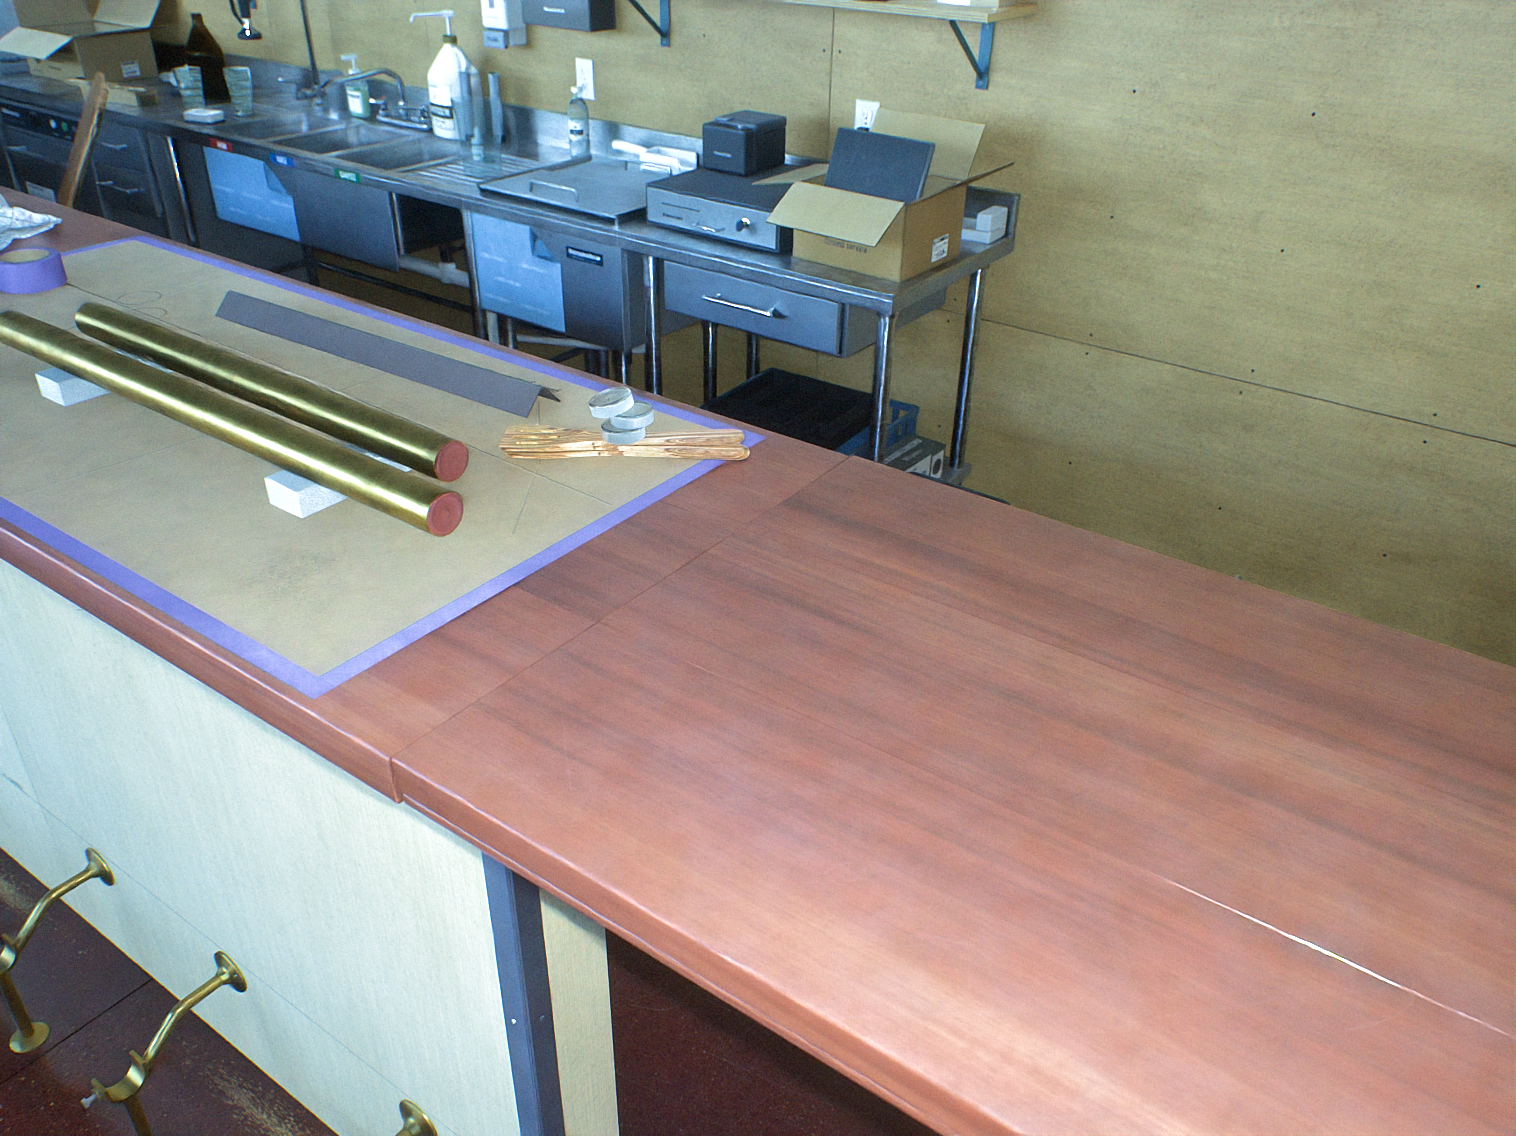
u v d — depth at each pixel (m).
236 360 1.553
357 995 1.573
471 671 1.103
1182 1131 0.721
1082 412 3.144
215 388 1.645
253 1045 1.940
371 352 1.728
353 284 4.757
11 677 1.876
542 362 1.754
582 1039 1.421
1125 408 3.069
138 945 2.092
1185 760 1.015
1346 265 2.629
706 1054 2.019
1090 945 0.842
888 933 0.846
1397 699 1.096
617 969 2.167
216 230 4.416
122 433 1.517
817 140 3.267
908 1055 0.762
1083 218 2.927
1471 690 1.110
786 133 3.315
